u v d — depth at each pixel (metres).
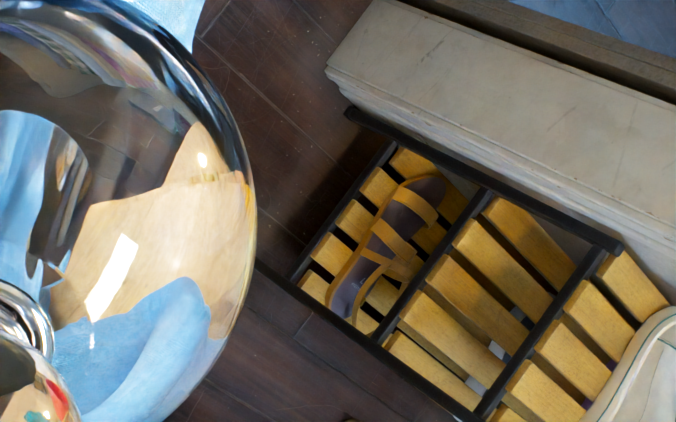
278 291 1.854
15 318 0.153
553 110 1.454
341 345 1.982
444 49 1.616
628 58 1.437
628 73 1.431
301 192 1.808
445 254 1.557
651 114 1.369
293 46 1.699
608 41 1.466
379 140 1.863
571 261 1.709
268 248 1.809
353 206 1.695
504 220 1.589
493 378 1.702
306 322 1.914
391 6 1.722
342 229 1.701
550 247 1.669
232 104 1.673
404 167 1.726
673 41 2.209
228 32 1.625
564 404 1.473
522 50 1.540
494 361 1.689
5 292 0.151
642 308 1.497
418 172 1.747
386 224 1.708
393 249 1.698
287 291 1.681
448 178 1.856
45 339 0.155
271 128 1.729
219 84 1.648
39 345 0.155
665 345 1.474
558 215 1.481
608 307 1.452
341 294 1.720
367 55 1.699
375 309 1.998
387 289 1.799
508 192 1.544
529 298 1.683
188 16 0.466
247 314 1.833
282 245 1.824
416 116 1.598
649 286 1.488
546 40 1.527
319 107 1.768
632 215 1.322
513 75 1.520
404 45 1.665
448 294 1.577
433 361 1.609
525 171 1.451
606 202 1.350
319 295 1.719
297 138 1.764
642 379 1.478
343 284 1.715
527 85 1.498
